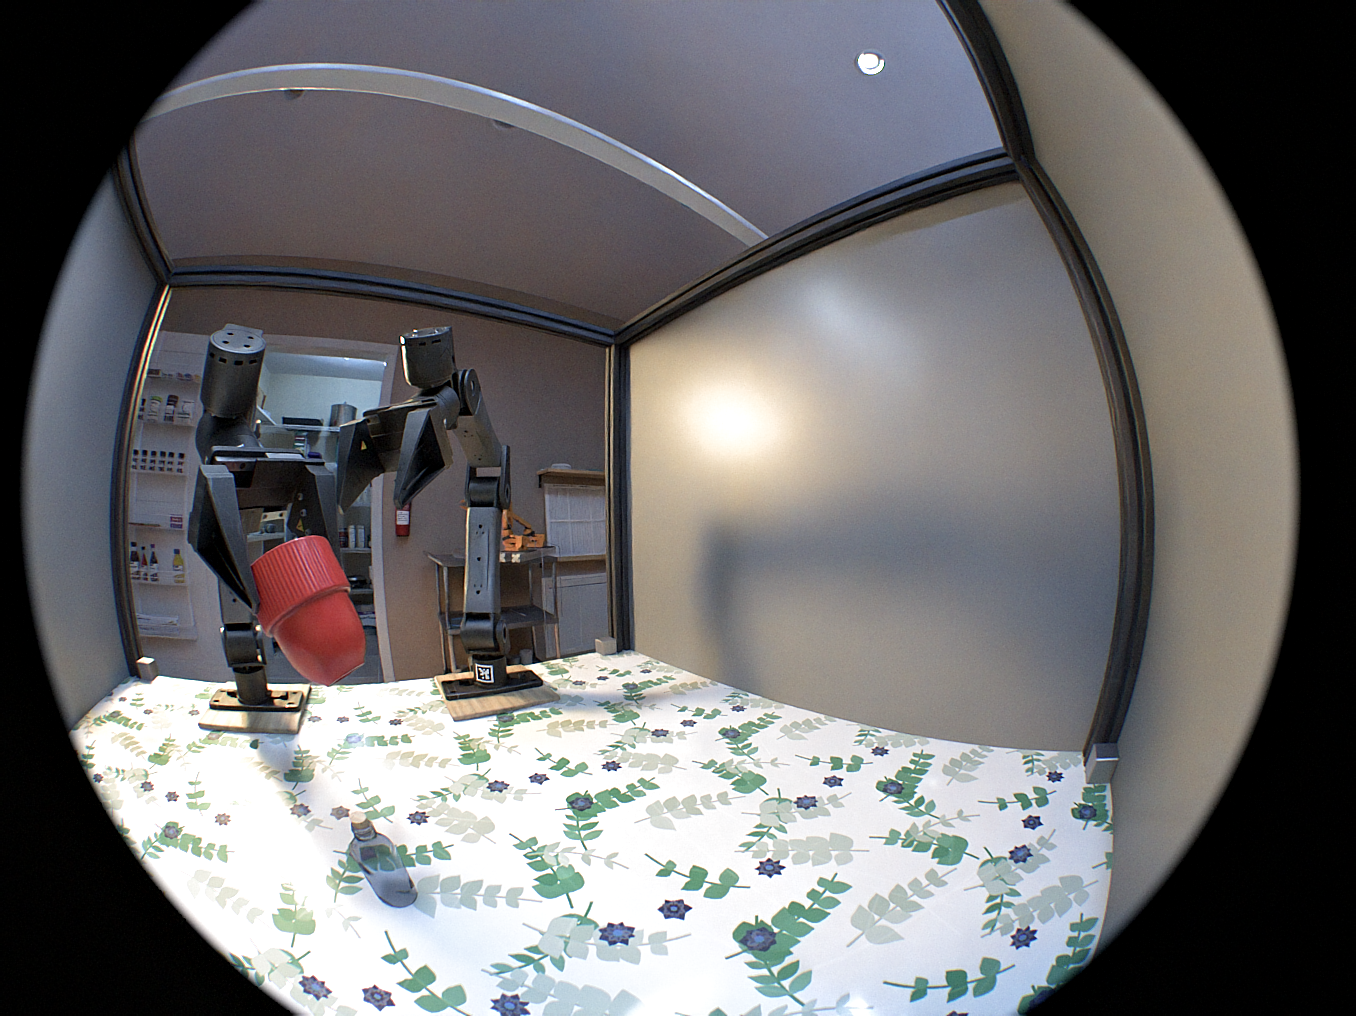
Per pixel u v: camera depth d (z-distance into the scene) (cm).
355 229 148.6
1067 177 16.2
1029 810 17.9
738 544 69.3
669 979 11.6
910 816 25.6
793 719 53.1
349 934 8.0
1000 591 35.5
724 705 60.7
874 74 93.1
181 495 95.9
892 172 156.6
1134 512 20.0
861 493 51.9
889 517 48.4
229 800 13.6
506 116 31.5
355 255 166.8
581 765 42.6
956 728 36.6
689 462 79.9
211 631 102.2
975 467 39.1
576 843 27.6
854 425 52.9
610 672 77.7
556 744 47.6
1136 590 19.1
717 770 41.3
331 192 116.8
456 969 9.4
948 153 130.4
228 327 17.8
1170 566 13.3
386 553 185.7
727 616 70.3
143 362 23.5
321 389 279.8
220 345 15.8
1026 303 31.5
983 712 34.2
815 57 91.5
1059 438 30.0
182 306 89.6
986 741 32.7
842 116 124.5
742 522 68.8
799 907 17.8
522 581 236.8
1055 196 21.5
